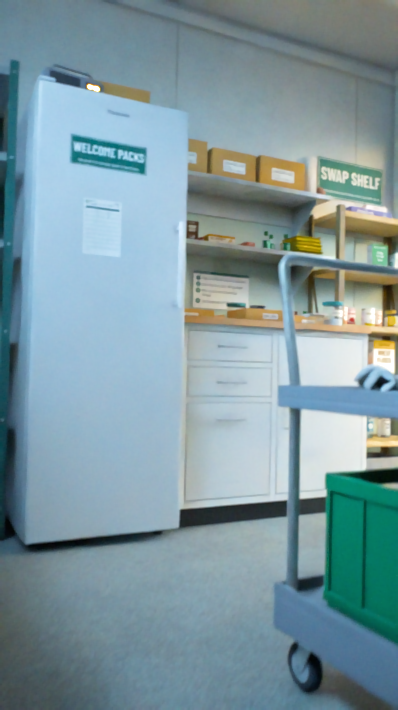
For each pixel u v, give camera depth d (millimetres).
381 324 3507
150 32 3072
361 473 1250
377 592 1087
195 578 1925
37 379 2135
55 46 2858
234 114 3280
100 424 2233
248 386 2642
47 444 2147
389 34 3380
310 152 3498
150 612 1648
